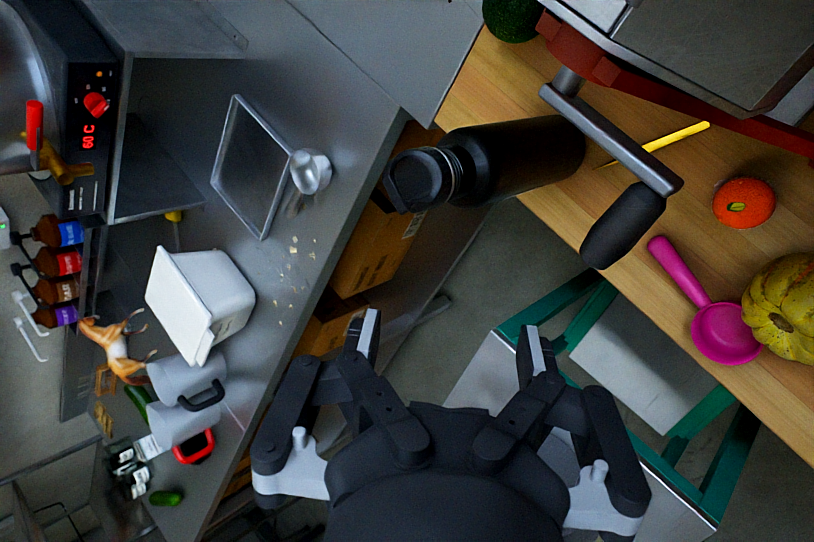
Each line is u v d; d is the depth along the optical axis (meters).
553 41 0.335
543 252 1.699
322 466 0.198
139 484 1.775
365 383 0.219
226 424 1.369
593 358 1.408
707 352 0.564
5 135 0.797
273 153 0.958
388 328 1.749
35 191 1.286
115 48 0.811
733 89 0.257
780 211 0.515
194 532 1.714
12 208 1.278
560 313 1.719
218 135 1.054
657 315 0.615
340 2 0.779
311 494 0.196
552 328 1.752
